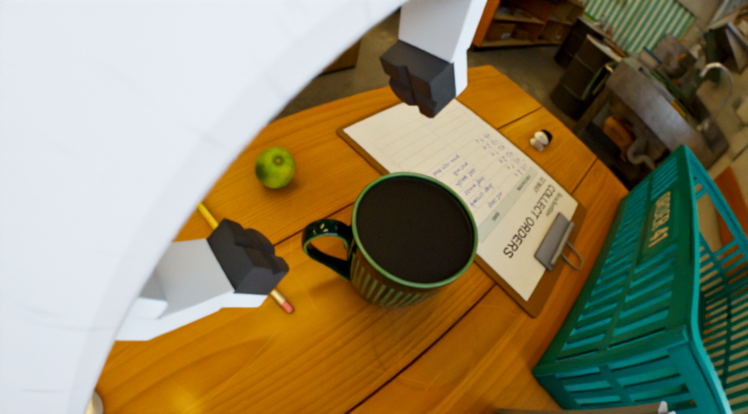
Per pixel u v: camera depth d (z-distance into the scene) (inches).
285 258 9.90
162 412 5.81
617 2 150.79
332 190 11.96
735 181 18.99
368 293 8.03
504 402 8.41
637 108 37.65
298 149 12.81
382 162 13.23
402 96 3.17
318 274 9.86
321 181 12.09
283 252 10.00
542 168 15.98
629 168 66.01
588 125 62.24
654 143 39.29
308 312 9.04
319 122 14.09
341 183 12.26
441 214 7.91
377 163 13.17
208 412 6.36
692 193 7.58
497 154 15.54
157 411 5.76
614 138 67.68
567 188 15.77
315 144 13.19
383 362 8.63
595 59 71.90
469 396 8.41
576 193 15.75
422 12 2.35
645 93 35.13
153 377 6.34
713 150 28.63
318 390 7.69
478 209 12.92
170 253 2.19
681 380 3.96
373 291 7.62
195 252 2.38
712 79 40.63
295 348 8.28
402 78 2.81
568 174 16.62
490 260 11.52
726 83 34.39
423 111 3.09
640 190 14.18
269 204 10.94
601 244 13.86
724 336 8.25
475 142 15.65
